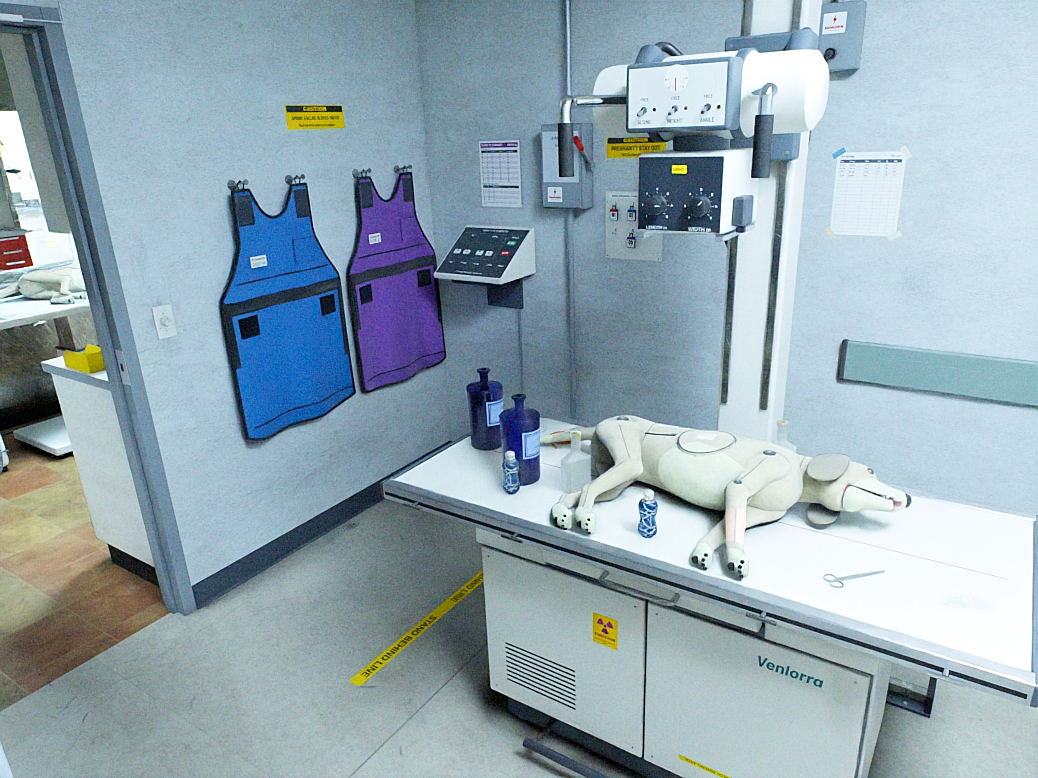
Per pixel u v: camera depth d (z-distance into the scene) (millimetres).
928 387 2564
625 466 1786
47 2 2082
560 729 2132
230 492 2871
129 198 2362
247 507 2951
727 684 1685
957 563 1553
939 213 2406
